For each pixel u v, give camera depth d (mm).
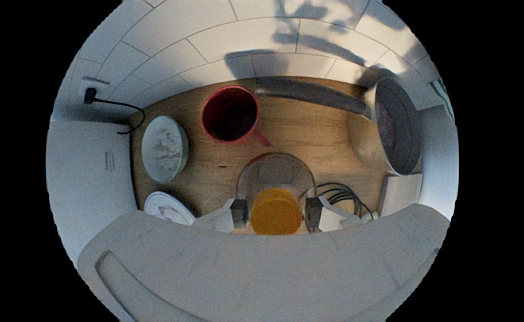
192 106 264
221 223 75
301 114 225
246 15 77
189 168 278
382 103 176
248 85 238
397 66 67
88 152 141
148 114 295
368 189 208
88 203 125
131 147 324
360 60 113
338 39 90
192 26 82
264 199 65
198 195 280
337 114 211
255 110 223
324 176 227
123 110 261
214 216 71
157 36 75
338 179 222
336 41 96
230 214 81
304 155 231
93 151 161
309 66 177
